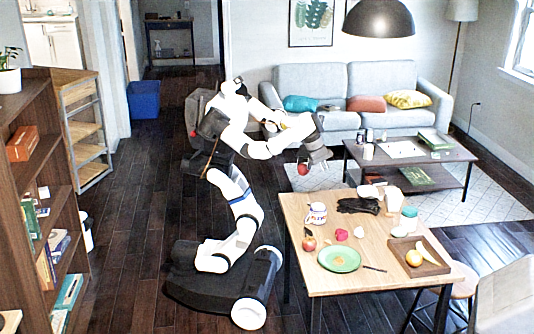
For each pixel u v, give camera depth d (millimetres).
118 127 5411
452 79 5759
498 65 4969
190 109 2523
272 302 3065
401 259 2174
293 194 2767
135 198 4236
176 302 3060
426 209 4084
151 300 3075
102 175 4572
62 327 2674
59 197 2782
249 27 5152
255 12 5095
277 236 3723
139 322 2903
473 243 3653
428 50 5559
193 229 3804
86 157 4388
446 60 5644
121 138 5444
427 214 4012
